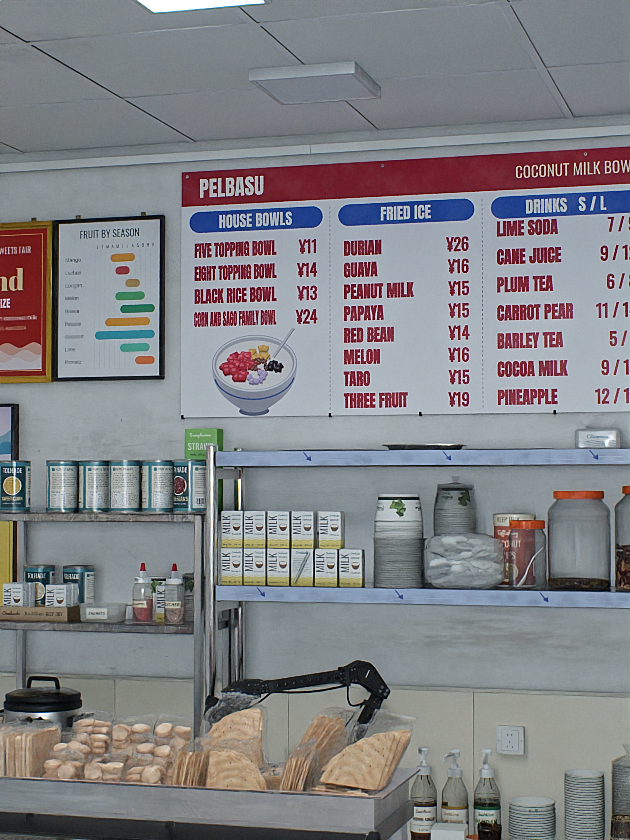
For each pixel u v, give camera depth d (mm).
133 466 5116
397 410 5147
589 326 4989
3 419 5519
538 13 3929
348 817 3344
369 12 3919
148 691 5342
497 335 5068
